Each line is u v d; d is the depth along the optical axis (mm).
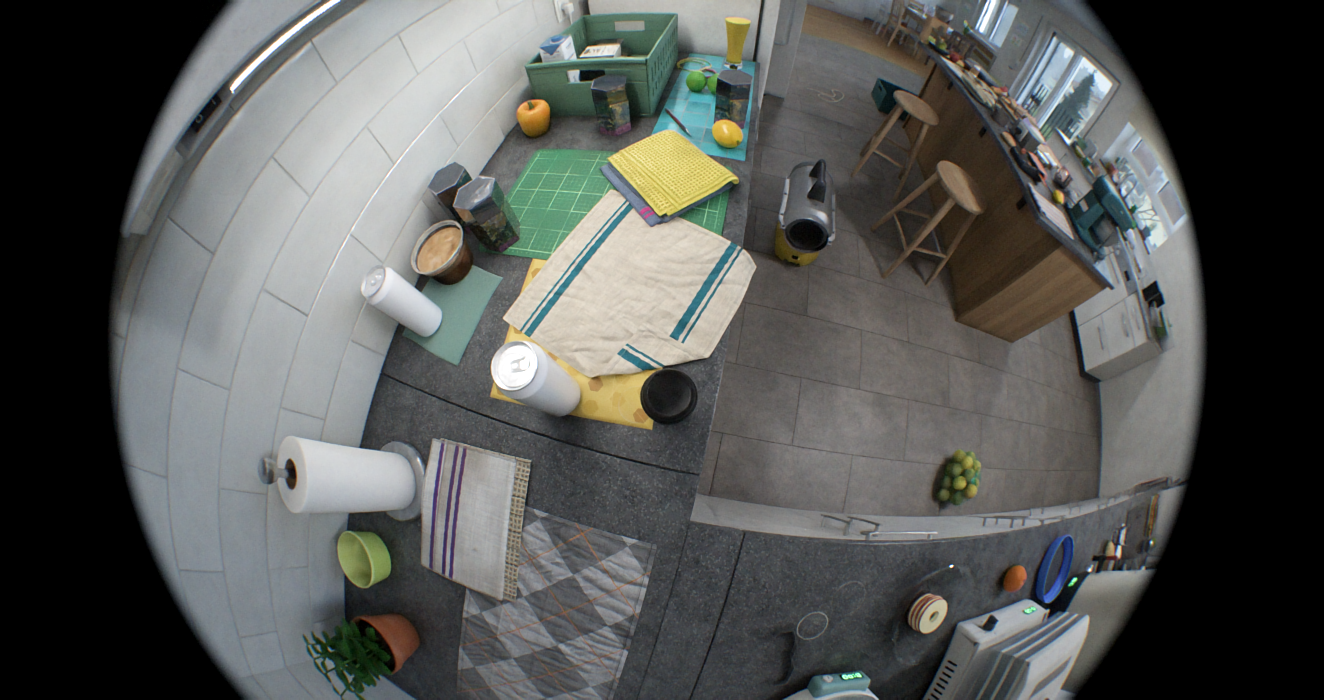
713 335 516
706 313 528
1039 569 290
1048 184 712
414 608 365
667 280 547
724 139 621
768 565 398
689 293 540
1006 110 942
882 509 1178
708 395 487
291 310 297
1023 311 1105
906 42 2892
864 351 1429
